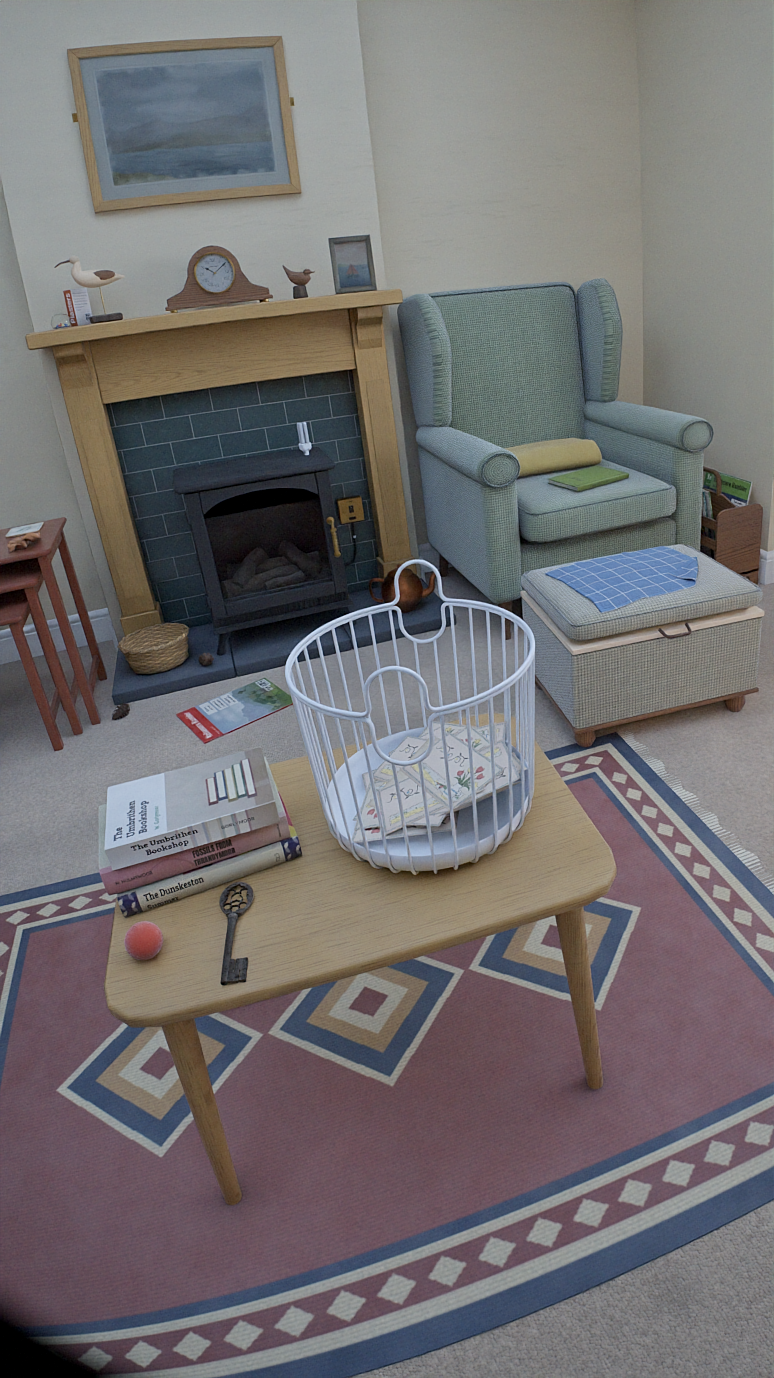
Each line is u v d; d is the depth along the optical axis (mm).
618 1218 868
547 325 2711
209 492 2152
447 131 2476
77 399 2149
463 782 958
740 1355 700
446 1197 911
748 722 1872
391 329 2523
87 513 2367
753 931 1275
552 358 2742
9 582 1874
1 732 2102
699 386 2757
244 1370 713
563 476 2392
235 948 804
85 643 2617
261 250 2287
